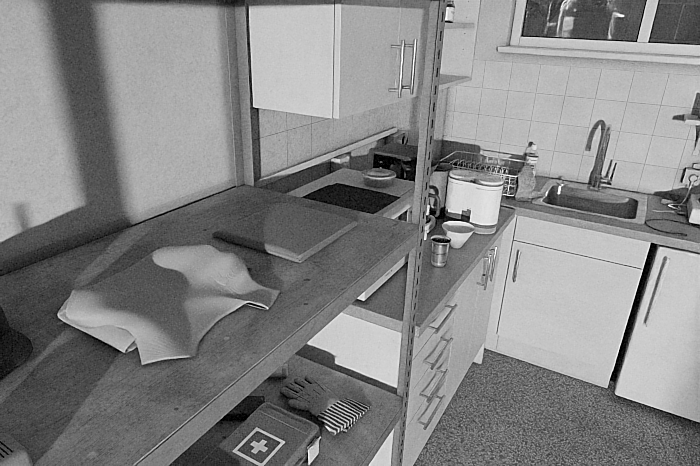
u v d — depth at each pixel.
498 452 2.209
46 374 0.741
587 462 2.175
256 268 1.063
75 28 1.037
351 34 1.331
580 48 2.679
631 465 2.168
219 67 1.402
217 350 0.805
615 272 2.341
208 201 1.420
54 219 1.090
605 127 2.679
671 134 2.543
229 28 1.372
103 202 1.184
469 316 2.223
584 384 2.639
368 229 1.272
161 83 1.249
